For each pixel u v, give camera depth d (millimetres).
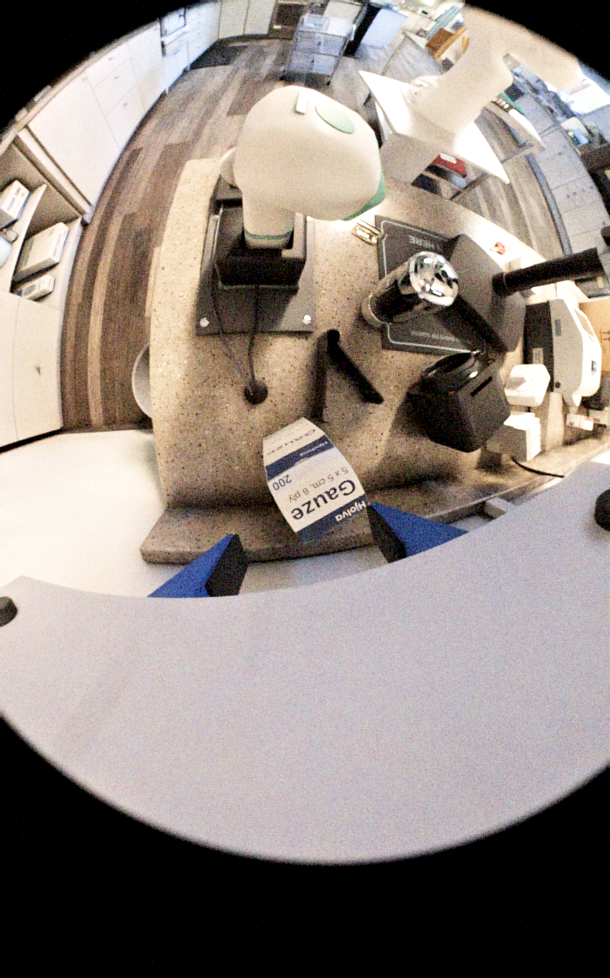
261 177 76
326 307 271
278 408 275
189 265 220
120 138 423
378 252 275
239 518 244
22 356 465
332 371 285
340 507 163
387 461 322
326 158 71
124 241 789
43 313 548
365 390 283
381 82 189
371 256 275
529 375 328
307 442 187
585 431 528
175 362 235
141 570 161
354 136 71
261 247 183
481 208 1329
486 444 373
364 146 76
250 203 122
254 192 87
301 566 200
